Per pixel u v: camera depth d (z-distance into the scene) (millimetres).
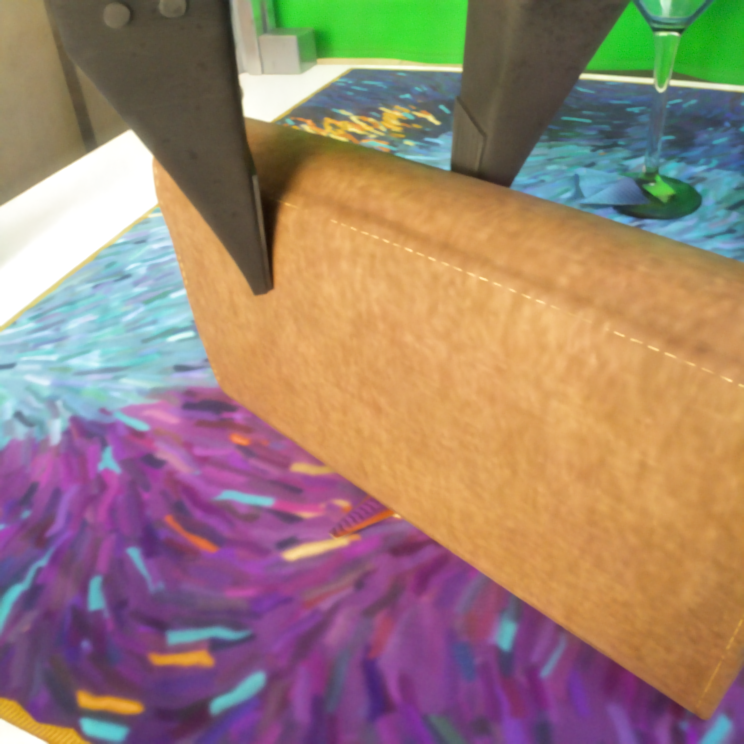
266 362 209
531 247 127
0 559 211
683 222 346
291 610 190
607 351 115
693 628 131
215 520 218
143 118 126
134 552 210
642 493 123
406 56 636
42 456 248
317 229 157
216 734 163
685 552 122
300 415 213
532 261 125
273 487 228
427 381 154
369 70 618
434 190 146
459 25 594
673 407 110
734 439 104
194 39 115
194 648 183
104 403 270
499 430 145
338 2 633
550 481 141
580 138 447
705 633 129
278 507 221
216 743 162
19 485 237
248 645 183
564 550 149
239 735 163
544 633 178
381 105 531
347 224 151
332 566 201
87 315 323
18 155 1403
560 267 122
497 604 186
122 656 182
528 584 170
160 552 210
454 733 159
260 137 182
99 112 1584
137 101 122
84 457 246
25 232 409
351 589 194
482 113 155
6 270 372
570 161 417
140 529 218
